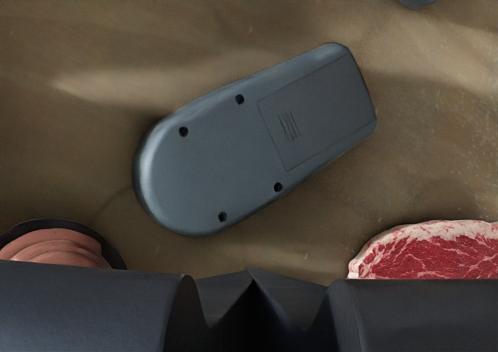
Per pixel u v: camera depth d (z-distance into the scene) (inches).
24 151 11.55
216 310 2.92
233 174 11.98
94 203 12.11
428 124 15.21
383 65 14.63
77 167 11.96
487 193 16.07
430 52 15.17
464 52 15.60
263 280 3.99
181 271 12.86
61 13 11.71
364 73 14.42
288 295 3.41
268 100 12.20
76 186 11.96
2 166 11.40
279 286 3.74
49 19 11.63
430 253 14.82
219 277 4.07
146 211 11.87
